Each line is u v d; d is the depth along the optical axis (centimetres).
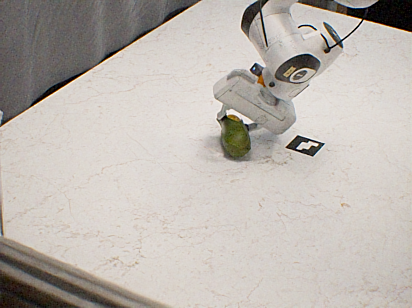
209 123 221.6
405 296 170.3
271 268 176.1
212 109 227.4
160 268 174.7
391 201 196.9
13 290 48.9
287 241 183.5
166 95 232.5
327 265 177.5
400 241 184.9
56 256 176.2
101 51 246.7
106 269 173.7
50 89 252.3
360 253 181.0
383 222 190.2
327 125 223.3
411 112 230.9
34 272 48.7
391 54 259.2
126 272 173.2
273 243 182.8
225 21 272.8
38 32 221.7
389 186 201.8
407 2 359.7
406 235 186.7
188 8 302.7
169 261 176.6
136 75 241.0
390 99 236.2
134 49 254.1
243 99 207.7
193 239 182.8
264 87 211.7
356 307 167.3
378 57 257.1
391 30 273.5
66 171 201.3
